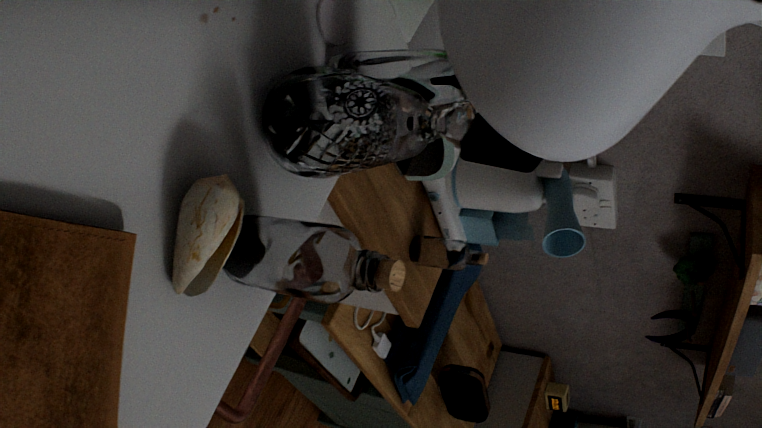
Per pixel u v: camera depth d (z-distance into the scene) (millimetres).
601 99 95
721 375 1080
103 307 238
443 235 850
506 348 1822
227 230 283
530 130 108
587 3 81
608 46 85
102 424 237
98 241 234
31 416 203
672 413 1767
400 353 1101
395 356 1092
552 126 104
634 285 1286
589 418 2063
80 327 227
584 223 1130
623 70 88
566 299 1452
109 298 240
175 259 279
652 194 1036
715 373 1083
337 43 386
